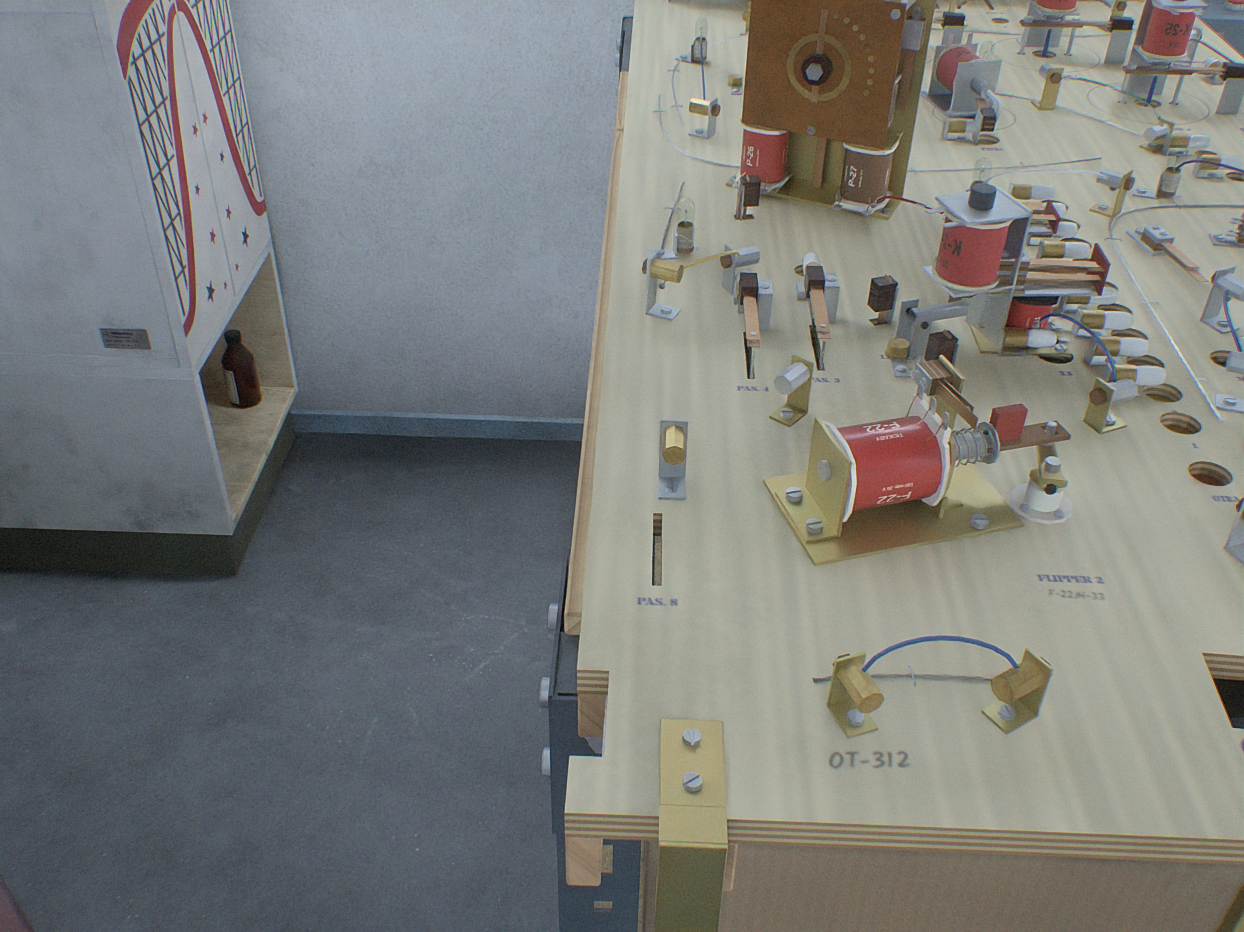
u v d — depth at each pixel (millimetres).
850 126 725
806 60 708
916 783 405
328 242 2199
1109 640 460
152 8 1628
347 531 2194
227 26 1912
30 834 1668
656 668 444
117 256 1701
